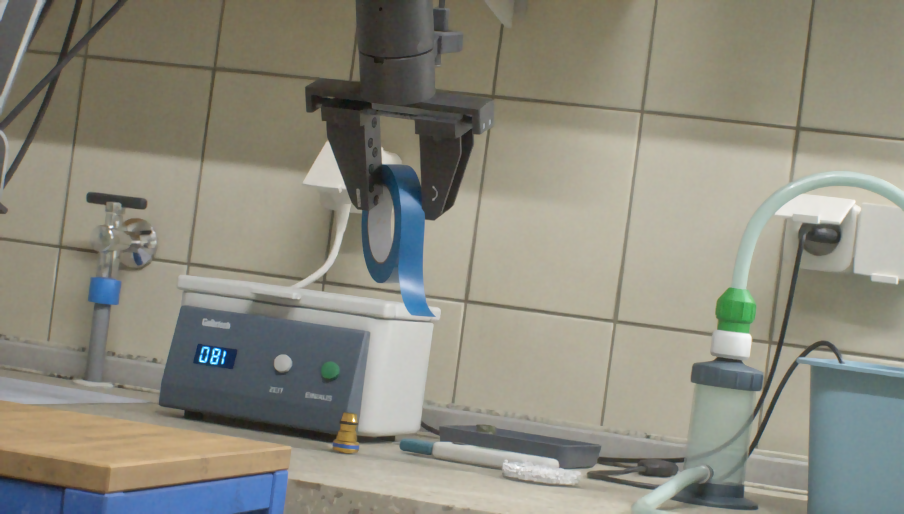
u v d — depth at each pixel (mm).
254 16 2393
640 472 2154
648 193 2242
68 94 2464
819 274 2182
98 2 2457
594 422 2250
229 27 2403
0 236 2485
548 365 2269
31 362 2447
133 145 2434
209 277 2192
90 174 2450
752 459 2180
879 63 2171
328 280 2351
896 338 2154
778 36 2206
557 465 2003
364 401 2074
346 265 2346
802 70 2197
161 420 2054
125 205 2366
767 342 2198
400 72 1750
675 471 2170
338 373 2058
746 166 2211
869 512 1836
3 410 1524
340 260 2348
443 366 2305
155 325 2416
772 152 2203
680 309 2226
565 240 2268
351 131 1802
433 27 1762
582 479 2016
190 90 2415
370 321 2073
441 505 1646
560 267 2269
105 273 2365
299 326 2085
